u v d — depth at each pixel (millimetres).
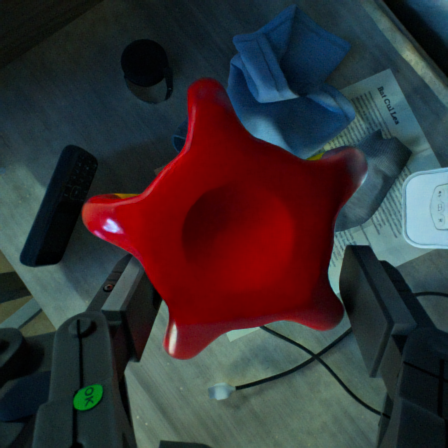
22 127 345
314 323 93
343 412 321
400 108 345
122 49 352
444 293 326
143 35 353
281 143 311
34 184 340
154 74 338
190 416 321
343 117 336
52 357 66
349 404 321
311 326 94
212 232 88
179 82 349
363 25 353
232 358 325
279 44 331
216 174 83
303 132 321
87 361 65
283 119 312
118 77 349
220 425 320
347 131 344
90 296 330
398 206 337
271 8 355
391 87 347
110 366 64
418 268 332
